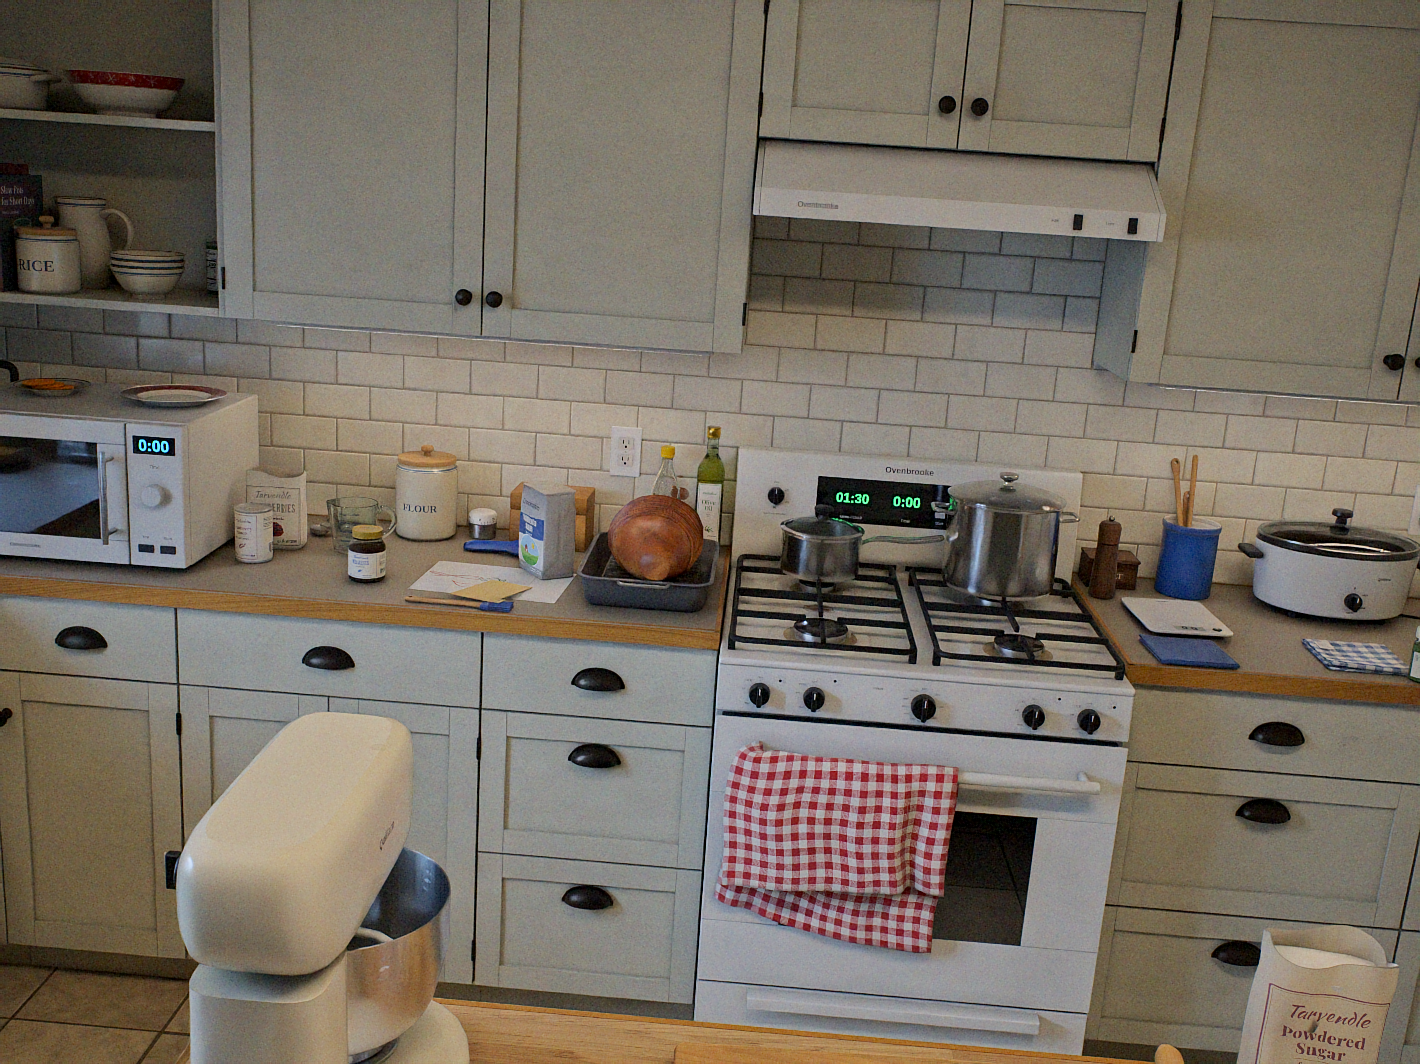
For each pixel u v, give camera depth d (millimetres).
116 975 2999
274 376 3189
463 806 2770
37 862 2863
